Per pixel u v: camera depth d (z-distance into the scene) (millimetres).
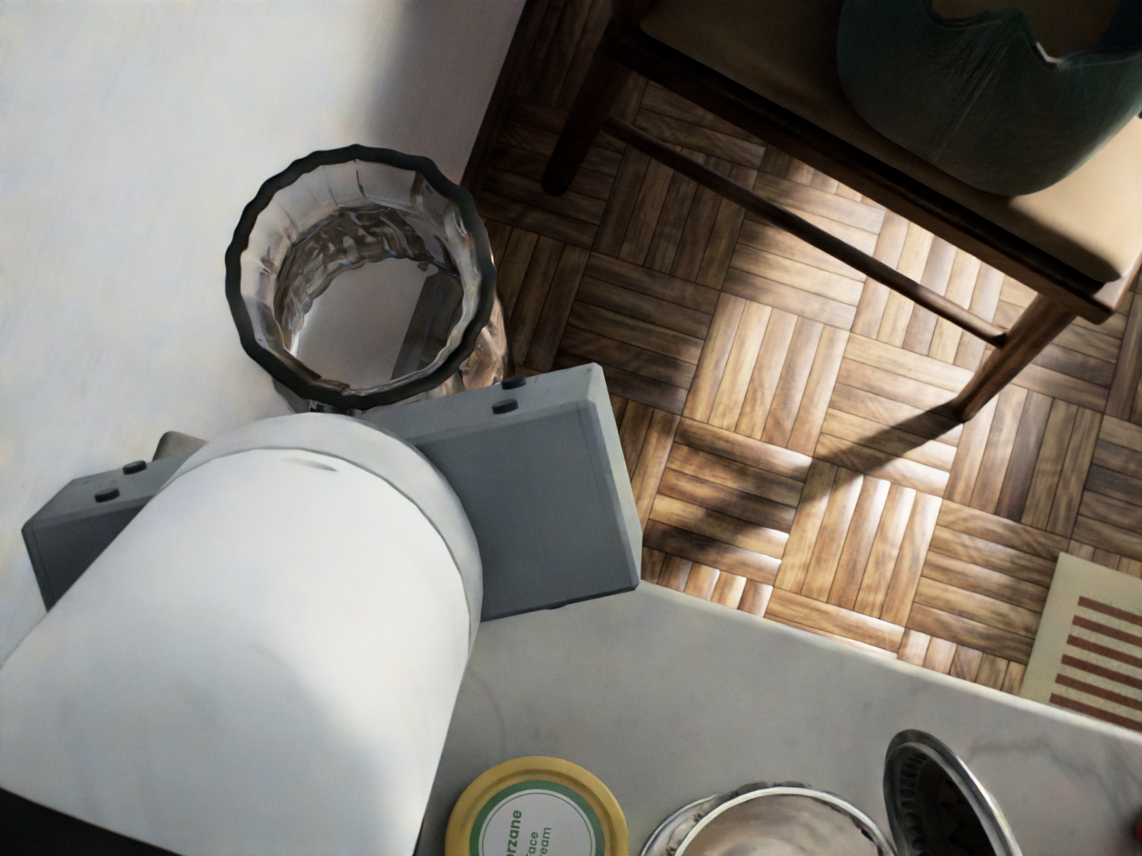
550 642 810
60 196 651
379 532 365
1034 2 1316
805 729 805
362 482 385
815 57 1303
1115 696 1675
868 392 1733
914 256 1760
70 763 298
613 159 1771
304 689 298
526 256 1749
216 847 299
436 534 393
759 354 1736
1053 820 799
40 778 299
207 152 823
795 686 808
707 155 1775
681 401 1725
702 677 808
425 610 359
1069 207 1286
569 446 434
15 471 698
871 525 1707
